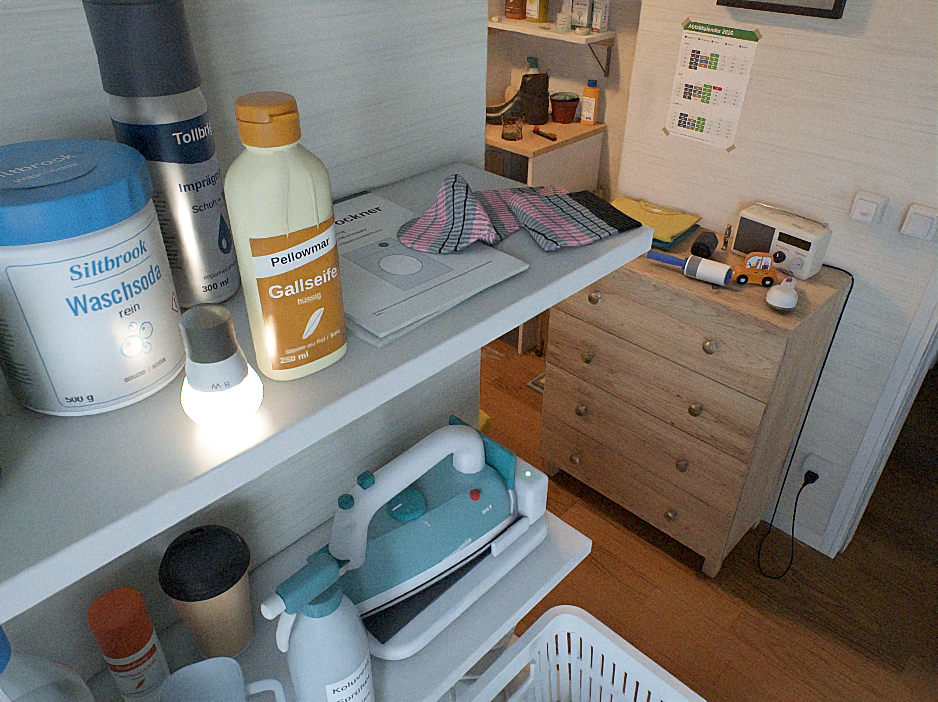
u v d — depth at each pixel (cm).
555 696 100.4
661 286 182.8
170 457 38.5
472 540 77.0
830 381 202.4
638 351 198.2
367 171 69.7
